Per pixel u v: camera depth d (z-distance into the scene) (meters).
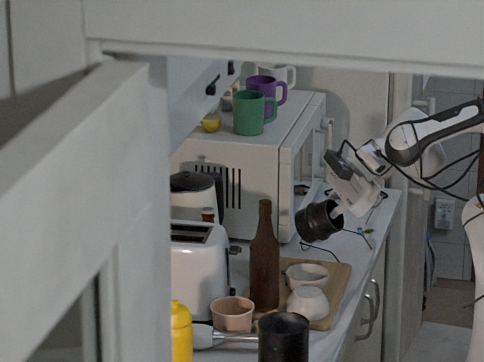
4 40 1.247
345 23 1.159
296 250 3.610
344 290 3.395
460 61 1.147
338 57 1.177
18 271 0.965
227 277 3.248
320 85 3.976
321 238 3.327
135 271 1.228
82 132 1.065
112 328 1.199
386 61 1.168
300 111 3.783
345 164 3.303
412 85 3.926
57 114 1.084
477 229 3.025
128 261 1.205
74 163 1.054
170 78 2.215
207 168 3.598
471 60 1.144
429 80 4.349
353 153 4.022
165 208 1.472
